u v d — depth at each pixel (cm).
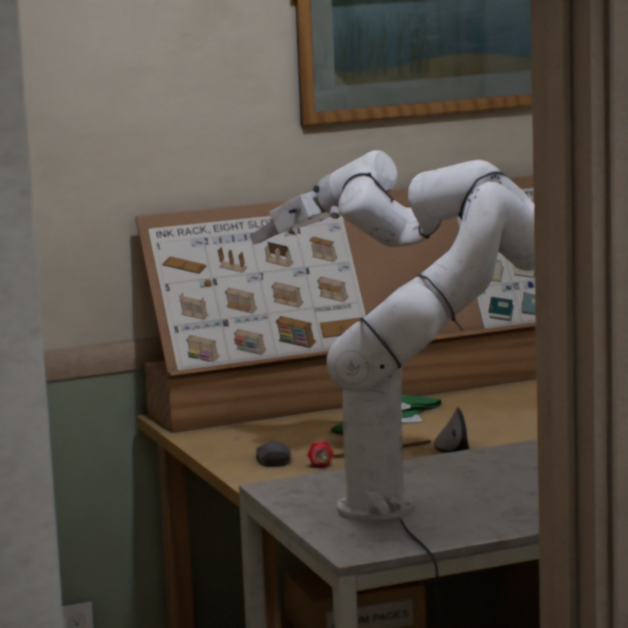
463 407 382.4
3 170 77.9
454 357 394.1
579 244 191.1
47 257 376.2
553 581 204.7
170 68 379.2
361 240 392.6
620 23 184.1
